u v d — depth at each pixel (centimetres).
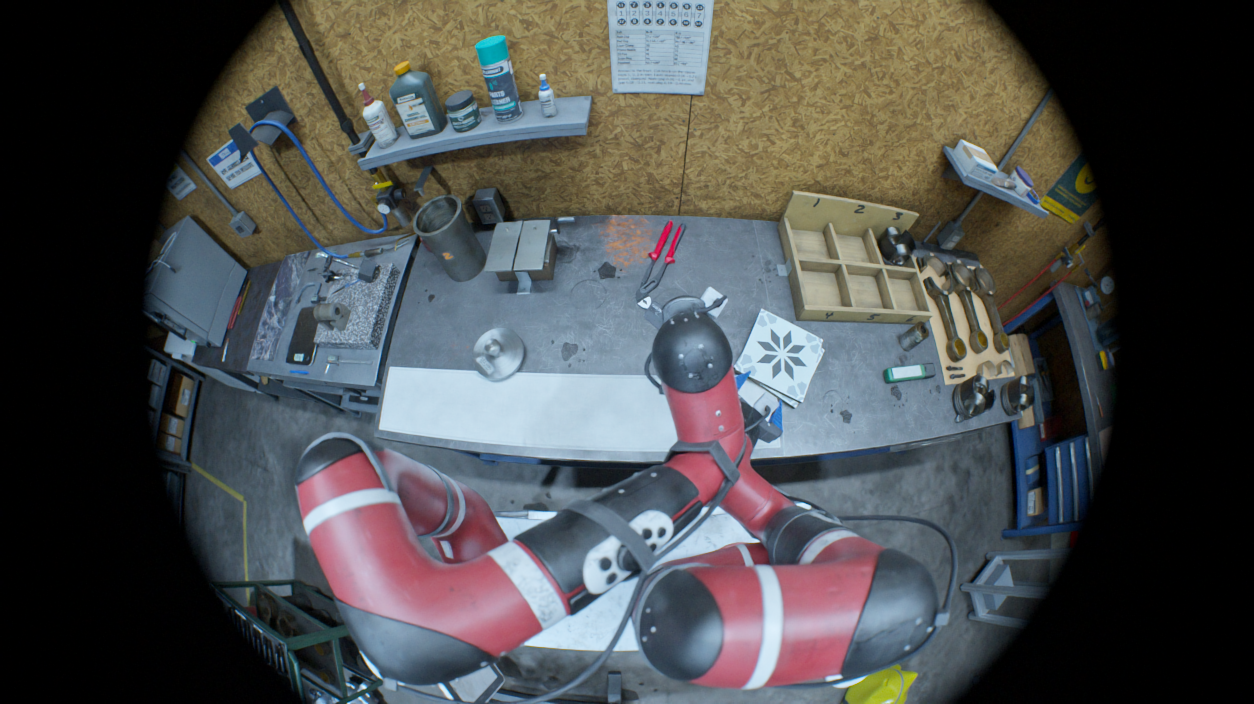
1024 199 67.9
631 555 30.2
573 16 59.6
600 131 91.2
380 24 50.9
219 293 108.3
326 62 54.6
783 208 115.1
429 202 95.6
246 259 125.4
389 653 16.2
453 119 72.7
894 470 168.1
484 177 104.8
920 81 60.1
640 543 31.1
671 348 41.7
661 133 91.5
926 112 68.2
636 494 35.5
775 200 112.1
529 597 24.6
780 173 101.2
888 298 102.4
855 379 98.2
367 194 104.4
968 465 163.2
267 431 178.7
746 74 72.2
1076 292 110.7
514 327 106.8
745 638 17.5
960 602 126.1
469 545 53.0
